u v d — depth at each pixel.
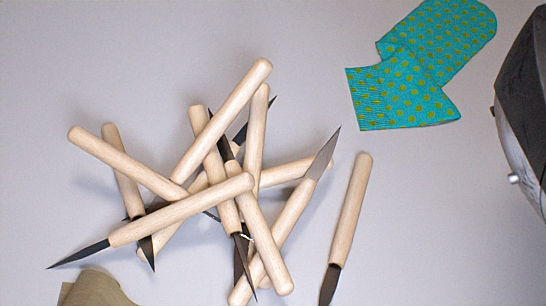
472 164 0.874
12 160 0.866
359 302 0.769
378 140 0.892
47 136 0.887
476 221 0.829
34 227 0.814
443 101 0.913
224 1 1.028
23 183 0.847
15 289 0.771
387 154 0.881
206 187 0.800
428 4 1.028
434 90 0.920
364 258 0.799
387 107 0.918
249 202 0.768
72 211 0.827
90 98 0.922
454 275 0.789
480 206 0.840
